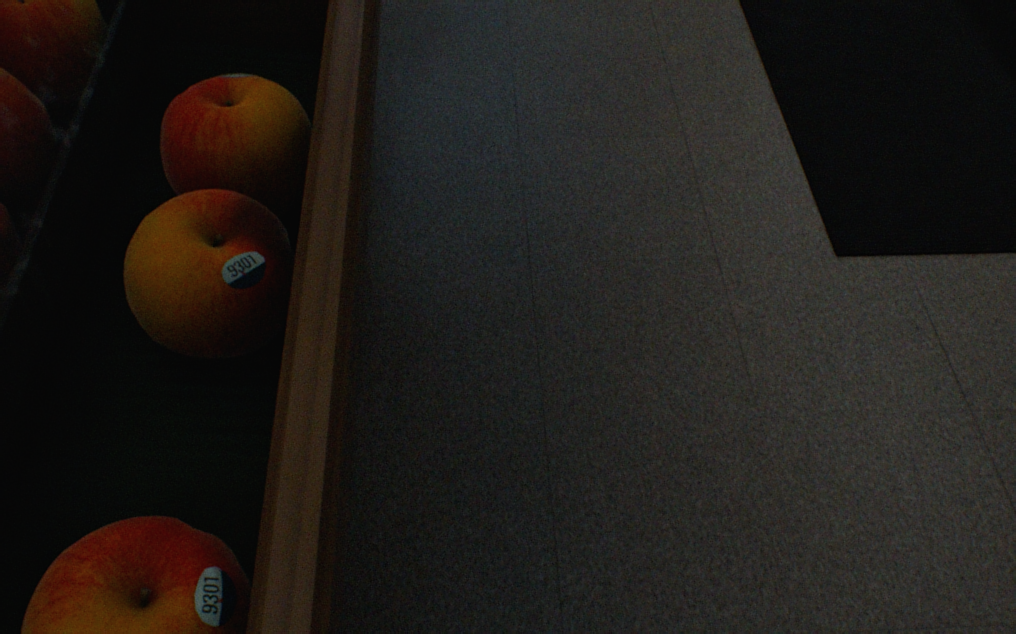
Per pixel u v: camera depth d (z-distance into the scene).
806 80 1.733
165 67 0.508
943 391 1.288
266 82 0.415
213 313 0.347
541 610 1.077
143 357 0.385
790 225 1.492
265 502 0.289
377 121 1.641
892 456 1.219
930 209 1.515
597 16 1.865
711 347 1.330
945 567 1.121
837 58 1.780
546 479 1.188
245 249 0.353
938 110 1.682
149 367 0.383
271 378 0.387
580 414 1.252
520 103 1.681
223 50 0.525
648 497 1.174
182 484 0.351
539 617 1.072
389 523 1.145
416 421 1.241
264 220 0.365
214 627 0.263
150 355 0.386
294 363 0.319
